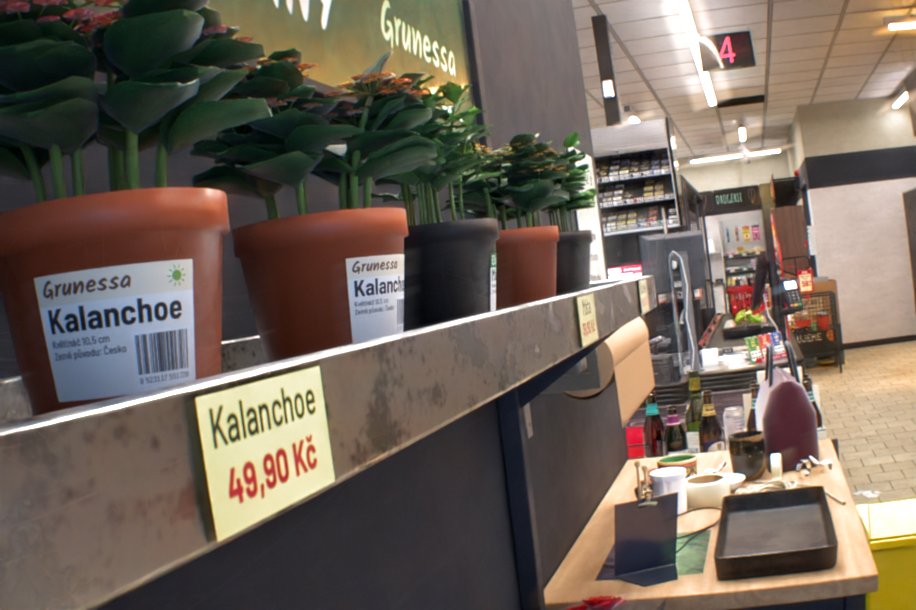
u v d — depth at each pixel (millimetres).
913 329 11284
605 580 1529
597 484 2093
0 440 175
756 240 16089
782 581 1373
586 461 1999
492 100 1580
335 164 573
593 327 819
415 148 570
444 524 1134
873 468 5347
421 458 1088
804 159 11679
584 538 1804
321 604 810
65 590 186
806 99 11081
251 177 555
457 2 1356
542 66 2025
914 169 11187
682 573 1500
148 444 225
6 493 174
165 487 230
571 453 1864
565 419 1843
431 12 1230
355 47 968
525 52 1877
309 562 801
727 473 2169
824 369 10040
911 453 5517
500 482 1378
